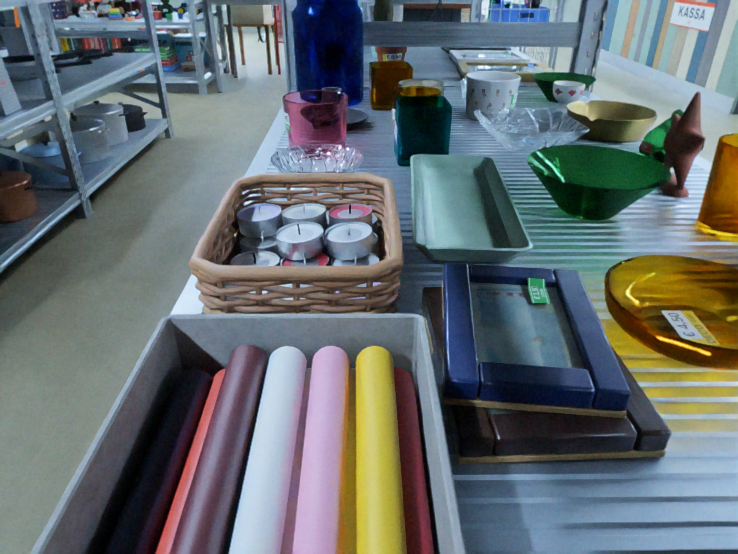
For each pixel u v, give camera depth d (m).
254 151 3.243
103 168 2.605
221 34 5.262
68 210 2.263
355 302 0.368
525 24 1.055
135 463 0.267
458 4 2.257
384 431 0.254
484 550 0.244
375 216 0.503
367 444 0.249
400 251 0.376
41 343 1.623
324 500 0.222
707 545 0.247
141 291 1.878
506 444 0.280
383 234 0.491
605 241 0.513
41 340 1.635
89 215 2.419
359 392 0.282
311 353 0.327
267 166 0.691
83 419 1.357
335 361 0.296
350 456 0.260
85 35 3.185
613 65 5.965
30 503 1.148
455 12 2.308
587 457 0.288
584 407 0.289
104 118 2.843
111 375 1.501
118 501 0.249
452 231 0.518
